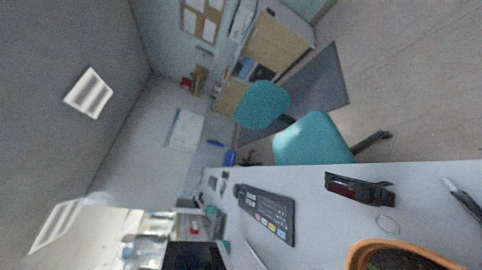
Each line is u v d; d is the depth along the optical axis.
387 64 0.814
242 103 0.770
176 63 2.637
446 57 0.601
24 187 1.168
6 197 1.057
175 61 2.591
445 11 0.638
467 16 0.571
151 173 2.431
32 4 0.885
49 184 1.396
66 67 1.228
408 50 0.737
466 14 0.575
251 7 1.291
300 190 0.427
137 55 2.284
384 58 0.838
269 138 1.875
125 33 1.845
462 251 0.166
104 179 2.142
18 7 0.827
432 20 0.674
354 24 1.105
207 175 2.083
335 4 1.376
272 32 1.385
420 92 0.652
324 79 1.245
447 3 0.638
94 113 1.718
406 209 0.219
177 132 2.828
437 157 0.556
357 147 0.770
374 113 0.812
